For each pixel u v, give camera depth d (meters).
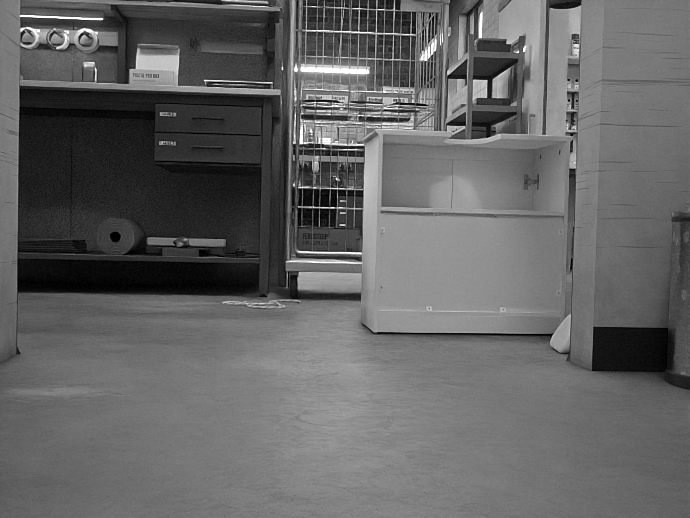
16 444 1.172
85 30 4.177
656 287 1.938
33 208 4.352
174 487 0.996
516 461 1.147
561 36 6.010
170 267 4.418
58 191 4.359
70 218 4.368
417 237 2.543
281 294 3.968
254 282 4.455
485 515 0.924
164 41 4.374
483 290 2.573
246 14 4.190
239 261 3.770
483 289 2.573
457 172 2.823
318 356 2.054
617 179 1.922
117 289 4.033
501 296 2.580
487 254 2.570
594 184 1.940
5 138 1.858
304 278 5.307
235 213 4.435
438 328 2.553
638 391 1.690
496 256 2.573
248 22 4.352
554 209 2.664
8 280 1.900
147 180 4.392
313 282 4.927
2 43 1.824
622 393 1.664
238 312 3.075
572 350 2.060
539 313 2.587
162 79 3.715
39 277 4.367
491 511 0.938
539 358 2.109
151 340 2.268
